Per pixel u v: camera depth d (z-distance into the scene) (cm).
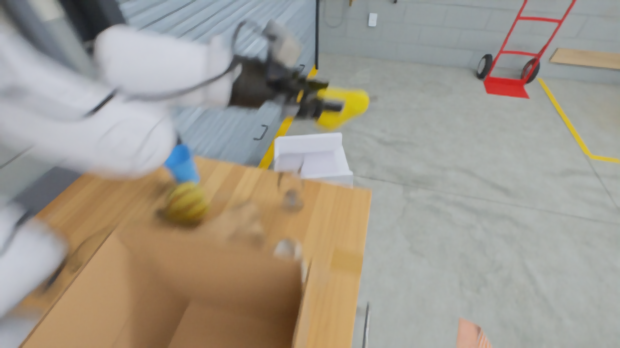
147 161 27.8
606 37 255.7
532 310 132.2
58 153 24.9
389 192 182.7
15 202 59.1
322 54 330.2
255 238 57.1
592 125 233.6
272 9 165.2
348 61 317.3
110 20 66.3
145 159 27.6
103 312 31.1
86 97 24.4
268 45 35.6
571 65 278.7
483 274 144.4
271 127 200.6
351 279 53.3
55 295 29.6
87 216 63.3
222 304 47.4
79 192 68.2
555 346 121.9
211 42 34.8
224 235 59.2
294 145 163.8
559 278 142.9
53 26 62.2
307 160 164.9
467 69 303.9
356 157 206.0
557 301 135.1
